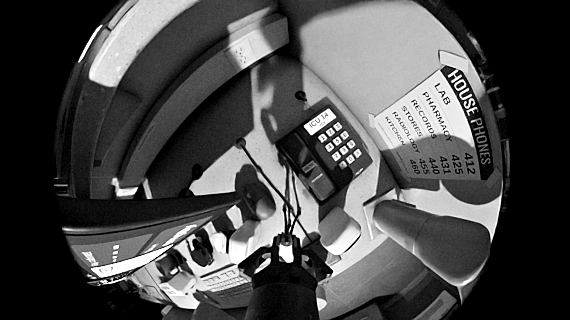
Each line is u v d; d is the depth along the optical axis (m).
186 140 0.389
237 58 0.265
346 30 0.148
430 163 0.159
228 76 0.306
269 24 0.214
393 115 0.202
